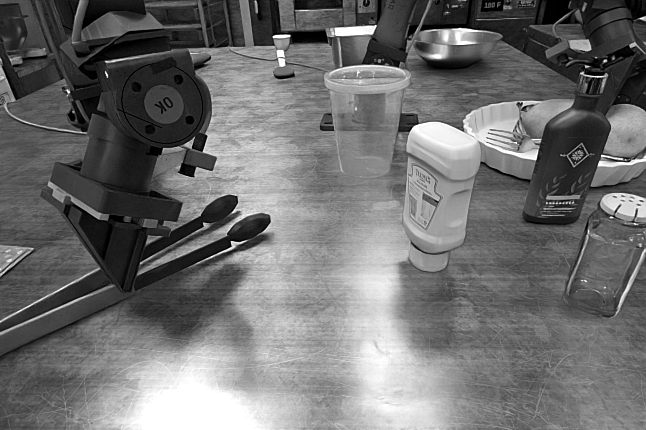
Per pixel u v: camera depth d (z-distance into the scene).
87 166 0.340
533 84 0.980
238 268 0.445
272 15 2.769
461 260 0.441
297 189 0.589
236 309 0.393
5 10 2.571
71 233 0.516
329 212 0.533
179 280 0.432
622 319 0.364
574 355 0.334
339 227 0.503
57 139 0.797
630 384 0.310
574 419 0.289
